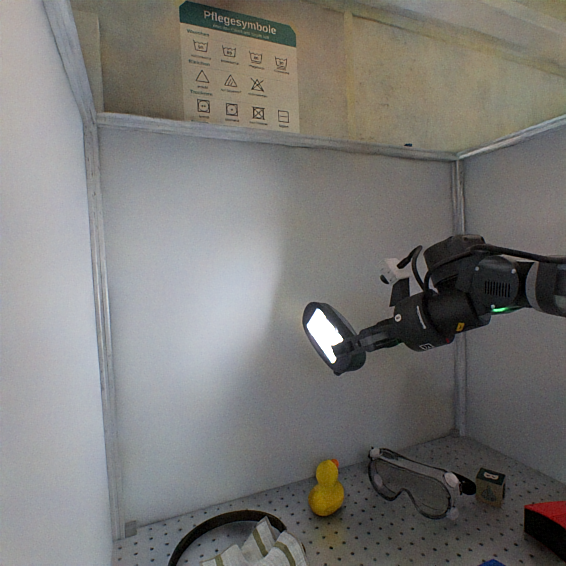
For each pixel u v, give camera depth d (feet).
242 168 2.312
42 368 0.816
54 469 0.861
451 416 3.117
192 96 3.874
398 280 1.601
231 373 2.335
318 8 4.436
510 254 1.074
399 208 2.810
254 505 2.313
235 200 2.302
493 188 2.736
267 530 2.042
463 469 2.606
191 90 3.867
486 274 1.220
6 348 0.600
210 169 2.233
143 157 2.081
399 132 5.001
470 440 3.015
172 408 2.199
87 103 1.689
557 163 2.310
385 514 2.179
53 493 0.836
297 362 2.516
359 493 2.390
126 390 2.093
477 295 1.262
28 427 0.688
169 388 2.187
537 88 6.158
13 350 0.633
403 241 2.837
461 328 1.408
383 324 1.660
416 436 2.970
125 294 2.072
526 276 1.106
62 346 1.051
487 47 5.572
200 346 2.251
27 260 0.753
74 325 1.279
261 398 2.422
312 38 4.419
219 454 2.324
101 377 1.980
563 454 2.378
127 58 3.611
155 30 3.704
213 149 2.235
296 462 2.544
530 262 1.091
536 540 1.920
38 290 0.826
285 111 4.305
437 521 2.100
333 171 2.570
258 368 2.406
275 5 4.212
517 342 2.633
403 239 2.836
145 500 2.156
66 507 0.958
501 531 1.998
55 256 1.033
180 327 2.200
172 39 3.774
